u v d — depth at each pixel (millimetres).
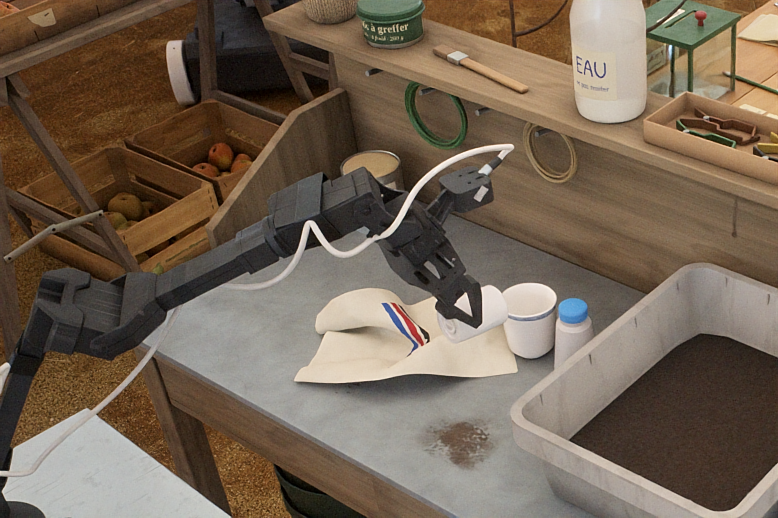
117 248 3010
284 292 1877
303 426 1645
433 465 1587
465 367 1720
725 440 1543
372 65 1778
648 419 1581
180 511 1603
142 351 1855
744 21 2713
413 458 1597
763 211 1652
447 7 4646
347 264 1933
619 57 1550
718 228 1716
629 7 1525
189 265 1317
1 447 1360
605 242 1866
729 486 1488
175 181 3399
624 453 1533
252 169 1947
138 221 3437
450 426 1643
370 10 1757
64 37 2666
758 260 1704
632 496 1390
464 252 1957
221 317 1829
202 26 3626
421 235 1359
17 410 1337
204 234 3349
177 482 1644
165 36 4461
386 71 1767
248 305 1852
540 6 4650
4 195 2731
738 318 1697
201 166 3563
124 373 3004
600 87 1574
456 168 1977
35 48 2625
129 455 1684
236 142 3725
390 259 1399
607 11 1516
